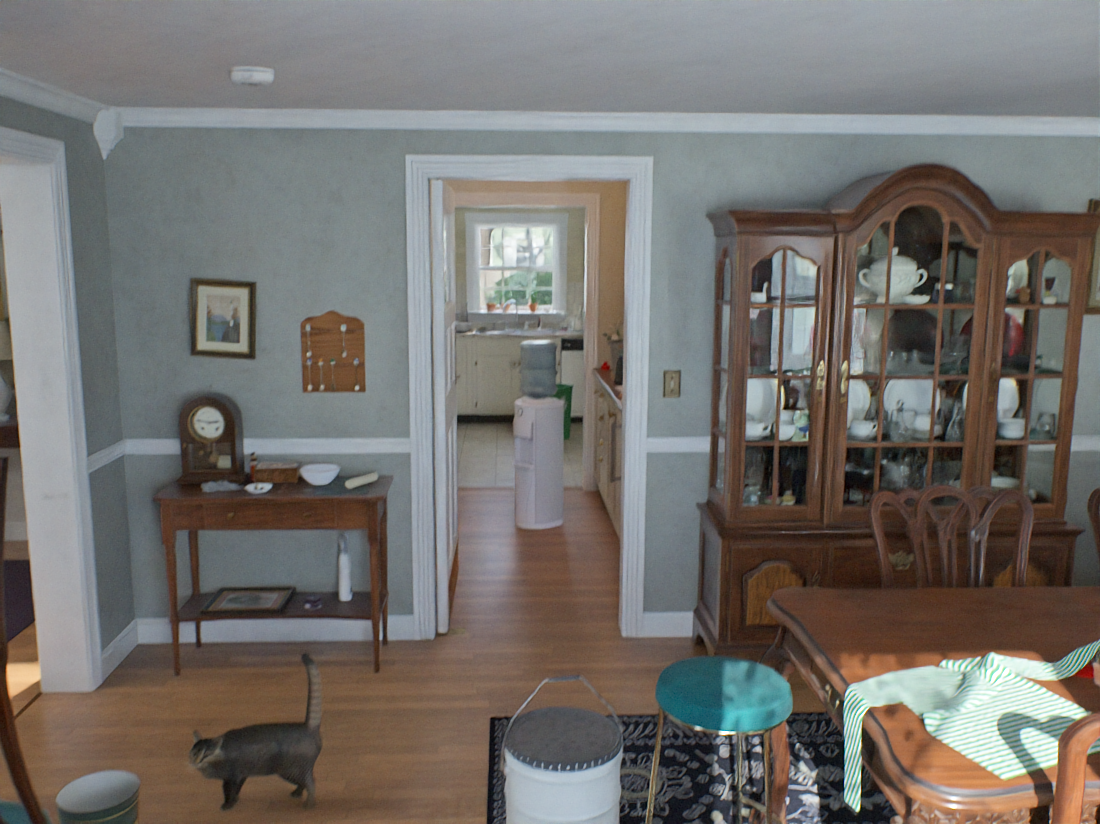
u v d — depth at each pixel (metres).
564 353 9.754
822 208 4.141
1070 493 4.454
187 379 4.202
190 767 3.328
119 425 4.195
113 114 3.931
